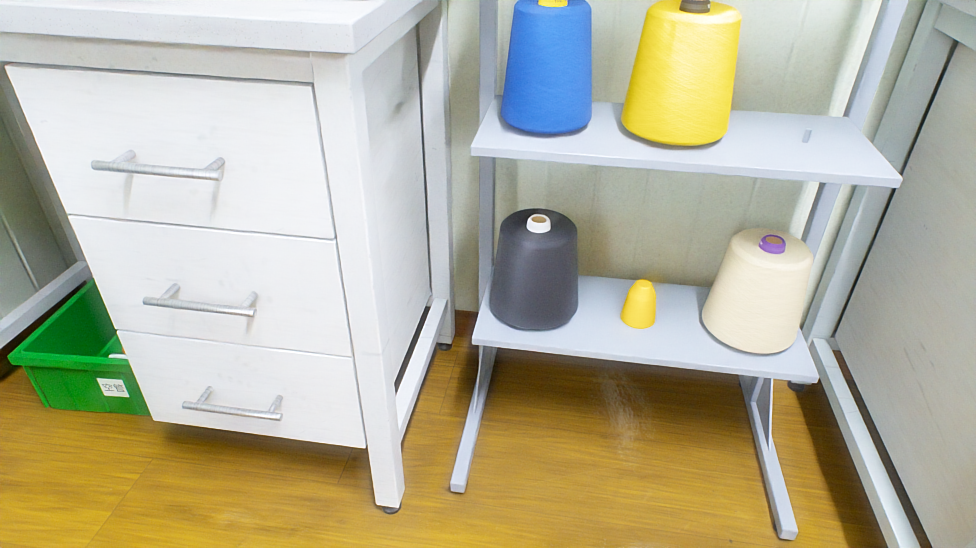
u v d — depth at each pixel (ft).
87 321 4.339
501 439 3.906
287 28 1.922
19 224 4.345
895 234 3.346
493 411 4.099
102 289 2.815
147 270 2.710
